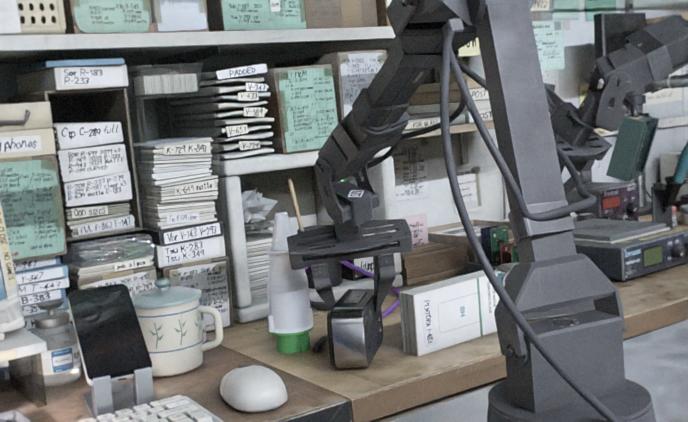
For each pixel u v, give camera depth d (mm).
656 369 997
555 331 675
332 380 1034
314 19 1395
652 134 1776
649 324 1236
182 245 1280
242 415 943
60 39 1157
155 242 1270
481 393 961
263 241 1406
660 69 1074
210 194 1296
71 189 1219
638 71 1075
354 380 1027
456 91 1652
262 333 1274
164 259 1267
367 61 1432
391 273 1074
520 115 698
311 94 1377
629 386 712
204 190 1289
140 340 1020
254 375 962
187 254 1285
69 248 1246
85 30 1186
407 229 1075
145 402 982
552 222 690
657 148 2258
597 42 1889
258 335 1265
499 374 1084
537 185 695
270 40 1325
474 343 1136
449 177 629
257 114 1341
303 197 1640
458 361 1067
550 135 707
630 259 1402
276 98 1349
